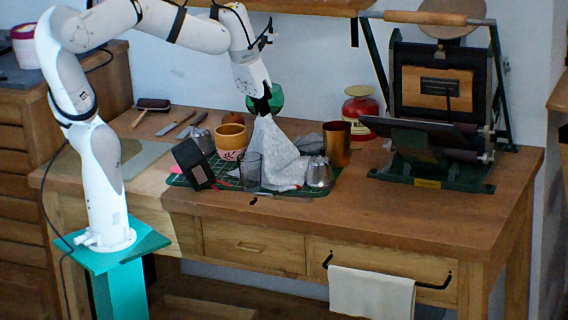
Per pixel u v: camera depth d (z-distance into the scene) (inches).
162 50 123.35
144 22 90.76
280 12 106.57
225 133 109.28
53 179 106.93
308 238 96.63
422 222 93.02
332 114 116.66
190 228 102.52
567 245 131.22
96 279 99.35
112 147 92.81
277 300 127.41
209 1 109.78
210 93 122.85
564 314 132.62
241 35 96.13
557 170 115.98
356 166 105.26
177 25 91.18
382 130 94.45
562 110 102.56
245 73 98.55
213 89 122.42
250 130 116.13
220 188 102.04
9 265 120.48
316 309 121.37
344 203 97.55
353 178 102.61
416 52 99.63
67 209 108.94
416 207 95.87
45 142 112.11
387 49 110.38
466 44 106.24
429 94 99.91
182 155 100.16
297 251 97.83
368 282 92.61
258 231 98.90
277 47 116.23
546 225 113.54
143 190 103.00
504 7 102.90
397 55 100.03
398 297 91.78
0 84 110.91
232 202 99.22
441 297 92.81
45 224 114.92
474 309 91.75
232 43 96.64
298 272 98.81
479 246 88.30
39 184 108.07
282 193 99.53
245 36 96.38
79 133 93.30
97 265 94.01
